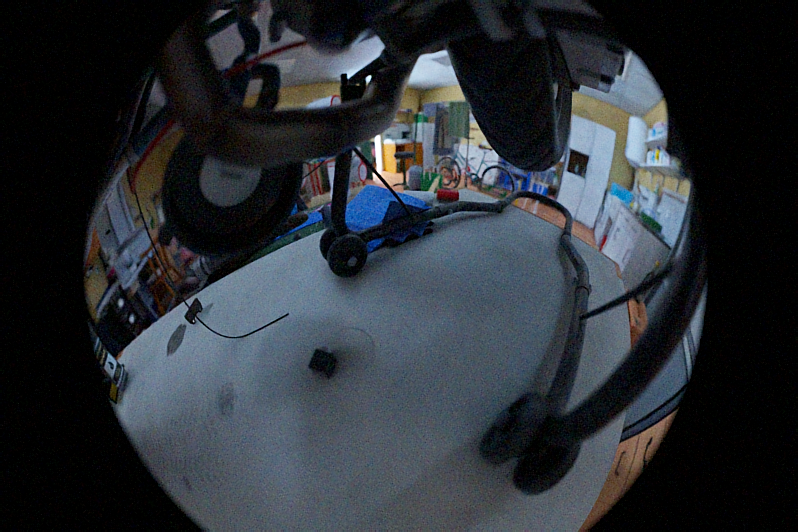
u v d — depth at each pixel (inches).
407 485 3.99
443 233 18.07
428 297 11.64
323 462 4.57
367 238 13.86
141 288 29.86
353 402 6.84
